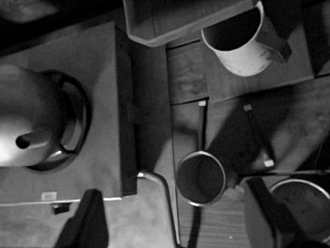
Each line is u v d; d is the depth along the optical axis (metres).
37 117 0.526
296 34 0.505
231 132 0.555
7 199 0.694
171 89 0.625
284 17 0.517
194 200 0.499
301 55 0.498
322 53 0.502
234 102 0.559
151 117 0.635
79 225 0.119
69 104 0.637
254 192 0.131
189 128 0.596
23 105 0.516
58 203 0.640
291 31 0.509
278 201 0.503
